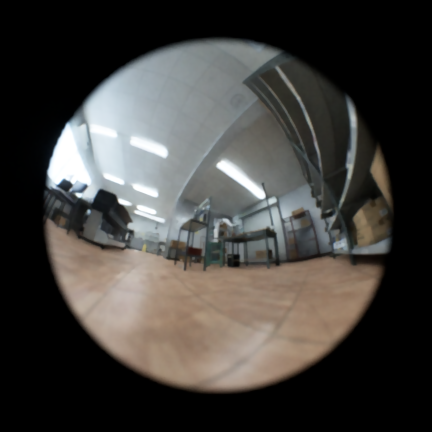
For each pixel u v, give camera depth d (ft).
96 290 0.357
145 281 1.343
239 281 2.419
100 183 8.579
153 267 3.030
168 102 3.487
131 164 7.788
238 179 9.999
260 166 8.512
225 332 0.454
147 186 11.488
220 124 5.334
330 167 1.659
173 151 7.306
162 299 0.887
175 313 0.655
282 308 0.695
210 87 2.916
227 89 3.023
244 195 12.999
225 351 0.253
